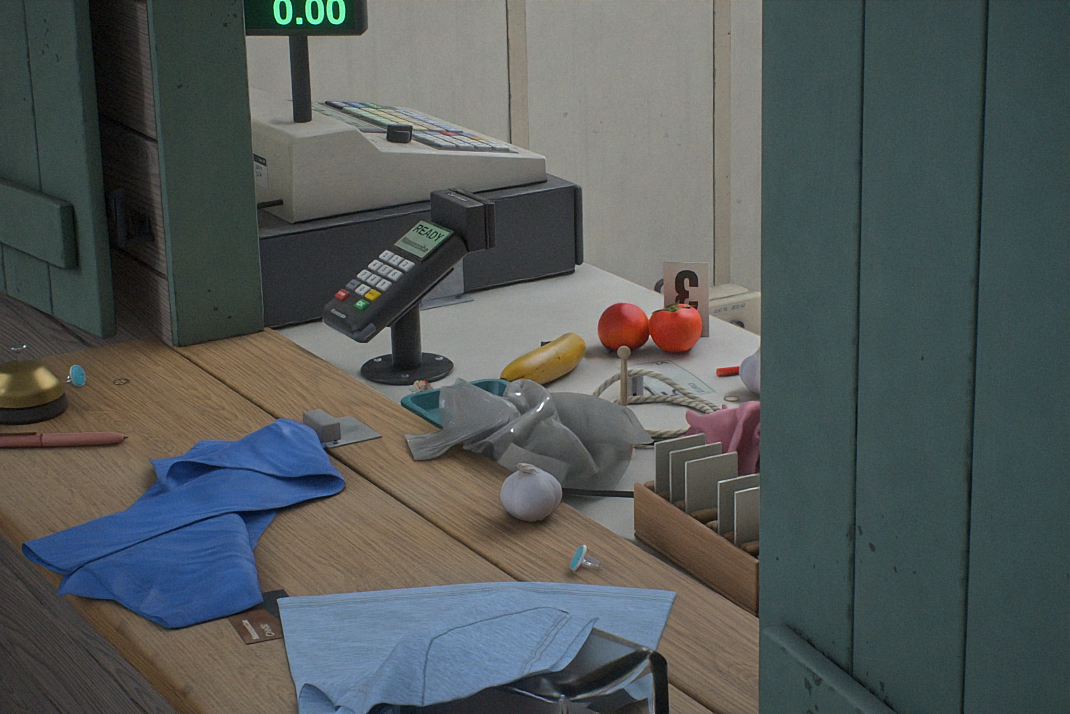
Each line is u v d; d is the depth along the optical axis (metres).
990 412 1.116
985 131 1.085
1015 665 1.127
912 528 1.202
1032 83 1.043
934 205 1.137
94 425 2.165
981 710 1.163
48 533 1.910
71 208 2.387
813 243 1.259
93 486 2.012
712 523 1.872
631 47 4.453
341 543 1.873
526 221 2.714
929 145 1.133
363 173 2.615
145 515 1.918
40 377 2.181
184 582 1.784
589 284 2.725
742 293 4.492
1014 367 1.090
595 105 4.445
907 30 1.137
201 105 2.335
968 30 1.086
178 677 1.644
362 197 2.622
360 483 2.002
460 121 4.301
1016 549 1.111
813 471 1.298
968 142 1.100
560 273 2.758
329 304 2.395
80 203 2.373
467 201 2.388
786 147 1.273
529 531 1.887
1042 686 1.107
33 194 2.426
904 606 1.222
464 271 2.688
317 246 2.580
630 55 4.457
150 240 2.385
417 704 1.467
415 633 1.482
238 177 2.376
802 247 1.272
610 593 1.758
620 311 2.455
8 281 2.557
